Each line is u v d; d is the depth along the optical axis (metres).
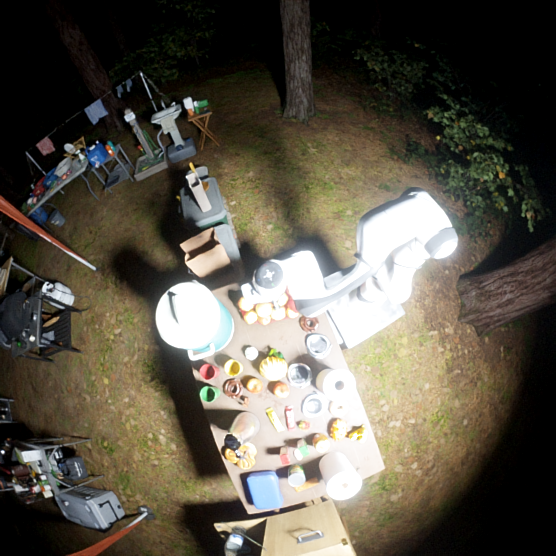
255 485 0.717
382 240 0.447
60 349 1.688
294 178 2.604
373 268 0.471
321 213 2.364
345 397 0.723
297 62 2.209
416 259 0.609
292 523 0.681
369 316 1.063
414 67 2.576
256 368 1.003
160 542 1.002
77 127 4.762
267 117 3.319
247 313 1.010
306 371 0.955
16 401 1.557
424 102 3.271
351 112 3.354
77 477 0.933
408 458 1.345
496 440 1.164
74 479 0.886
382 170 2.631
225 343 1.000
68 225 2.748
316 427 0.876
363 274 0.482
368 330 1.037
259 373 0.993
